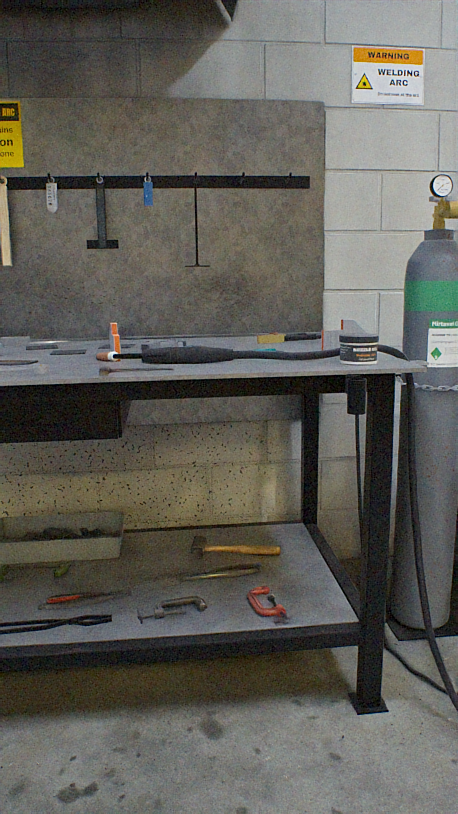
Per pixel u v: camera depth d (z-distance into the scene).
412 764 1.308
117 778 1.284
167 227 1.990
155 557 1.852
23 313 1.992
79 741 1.394
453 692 1.418
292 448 2.201
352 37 1.949
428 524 1.739
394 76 1.984
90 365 1.378
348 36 1.947
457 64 2.002
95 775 1.292
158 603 1.542
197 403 2.116
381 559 1.409
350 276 2.103
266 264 2.049
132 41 1.883
